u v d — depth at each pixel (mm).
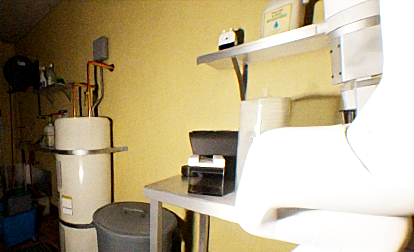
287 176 213
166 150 1365
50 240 2102
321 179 200
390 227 232
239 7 985
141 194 1566
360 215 243
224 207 581
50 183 2708
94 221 1186
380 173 180
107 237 1098
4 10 2243
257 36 946
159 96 1361
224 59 902
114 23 1586
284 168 213
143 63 1427
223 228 1148
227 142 833
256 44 736
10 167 3242
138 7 1409
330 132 208
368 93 377
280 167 216
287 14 731
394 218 233
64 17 2074
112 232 1053
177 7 1208
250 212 279
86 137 1418
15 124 3239
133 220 1175
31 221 1973
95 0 1715
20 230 1905
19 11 2269
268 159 225
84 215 1491
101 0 1663
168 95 1311
